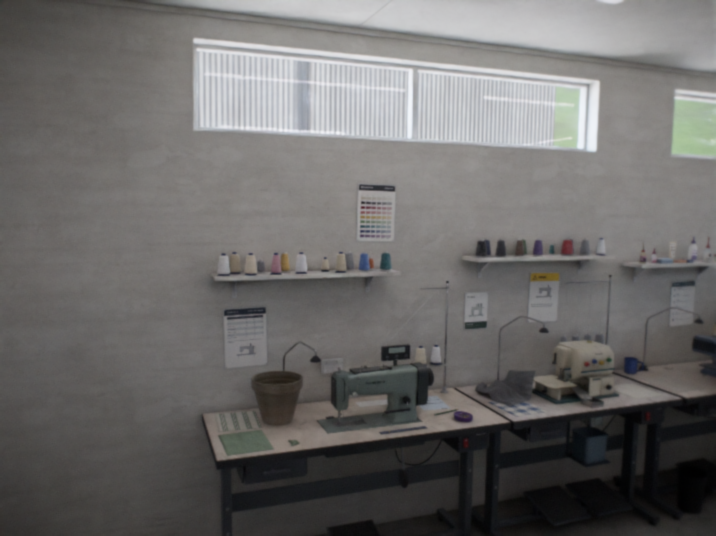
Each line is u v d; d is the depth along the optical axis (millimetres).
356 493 3322
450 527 3304
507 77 3478
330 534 3017
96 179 2705
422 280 3327
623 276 3821
